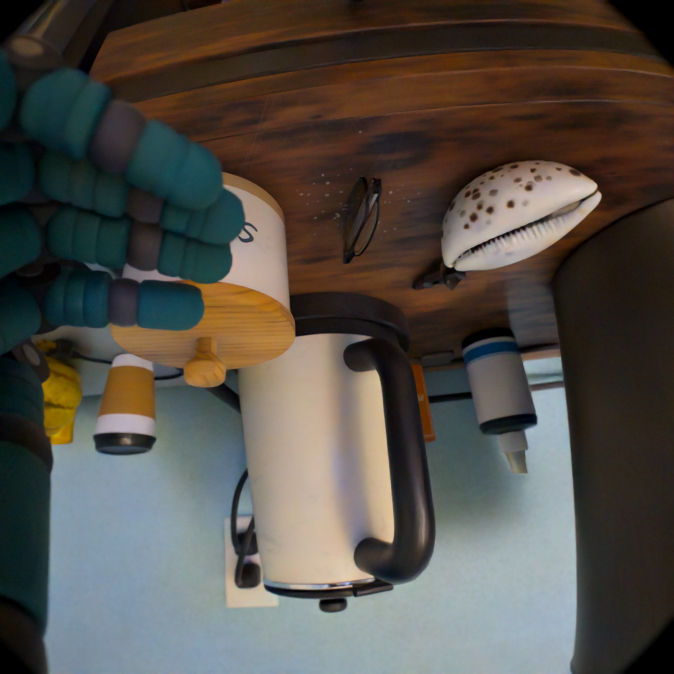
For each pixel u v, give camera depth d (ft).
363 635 1.456
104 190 0.242
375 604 1.498
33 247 0.266
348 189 0.680
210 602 1.555
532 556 1.501
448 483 1.652
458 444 1.711
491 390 1.248
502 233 0.609
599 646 0.660
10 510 0.185
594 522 0.757
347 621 1.483
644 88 0.496
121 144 0.196
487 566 1.507
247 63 0.533
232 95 0.510
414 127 0.569
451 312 1.177
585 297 0.855
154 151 0.204
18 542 0.175
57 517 1.751
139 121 0.199
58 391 1.256
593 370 0.814
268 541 0.906
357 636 1.457
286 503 0.889
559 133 0.586
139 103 0.530
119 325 0.338
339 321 1.006
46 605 0.174
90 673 1.458
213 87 0.523
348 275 0.938
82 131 0.184
